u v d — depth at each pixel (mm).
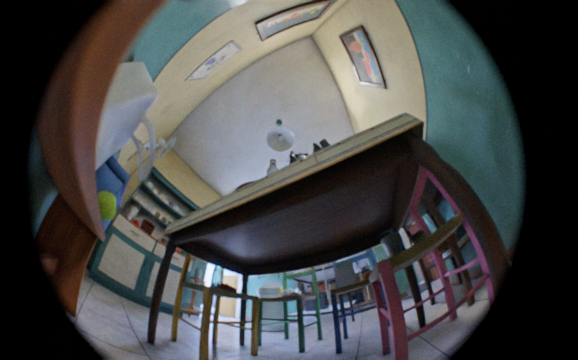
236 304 2215
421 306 246
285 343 612
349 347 339
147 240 1106
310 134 2355
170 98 804
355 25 525
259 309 805
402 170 389
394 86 679
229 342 546
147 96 188
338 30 750
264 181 450
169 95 739
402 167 382
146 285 802
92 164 55
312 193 378
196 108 1965
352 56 906
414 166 303
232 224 465
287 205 397
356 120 1884
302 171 384
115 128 172
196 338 457
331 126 2245
